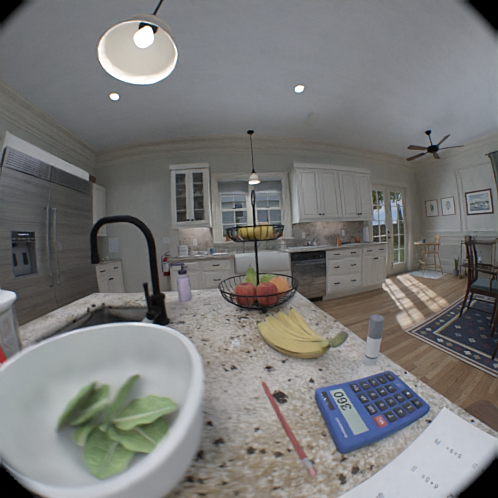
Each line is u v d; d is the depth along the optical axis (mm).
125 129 2086
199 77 1444
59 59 616
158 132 2356
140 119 1956
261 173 3036
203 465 106
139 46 294
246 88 1678
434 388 624
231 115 2184
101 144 2276
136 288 2832
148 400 168
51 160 1237
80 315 496
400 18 452
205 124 2340
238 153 2975
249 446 133
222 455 121
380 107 1763
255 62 1299
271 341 319
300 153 3111
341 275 2628
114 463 77
